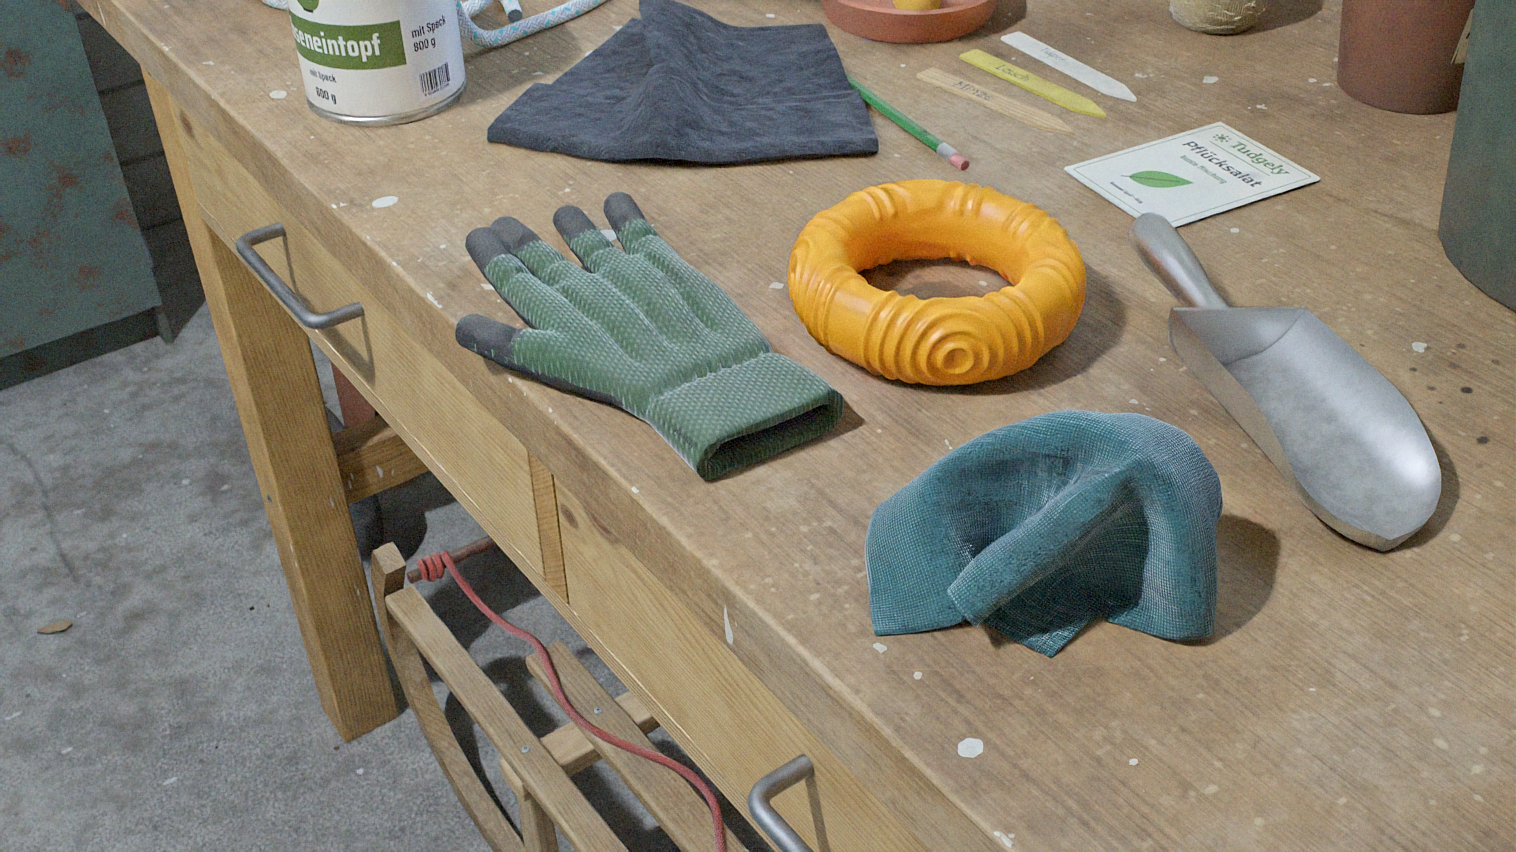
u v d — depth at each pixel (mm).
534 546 854
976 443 570
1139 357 700
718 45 969
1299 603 570
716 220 806
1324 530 603
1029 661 549
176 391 2165
